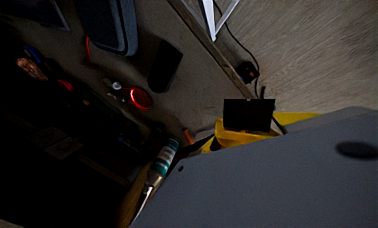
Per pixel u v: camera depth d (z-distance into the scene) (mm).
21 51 334
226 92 192
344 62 596
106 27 153
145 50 194
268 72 743
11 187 241
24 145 360
